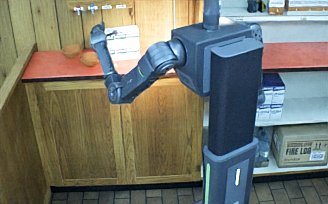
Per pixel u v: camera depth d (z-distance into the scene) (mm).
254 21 2467
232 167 1686
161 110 2385
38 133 2440
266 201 2631
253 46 1494
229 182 1721
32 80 2219
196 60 1514
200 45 1493
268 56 2374
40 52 2485
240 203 1840
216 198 1736
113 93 1751
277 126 2731
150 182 2646
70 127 2413
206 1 1545
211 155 1649
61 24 2426
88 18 2417
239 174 1735
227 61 1438
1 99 1899
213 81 1514
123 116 2387
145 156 2545
